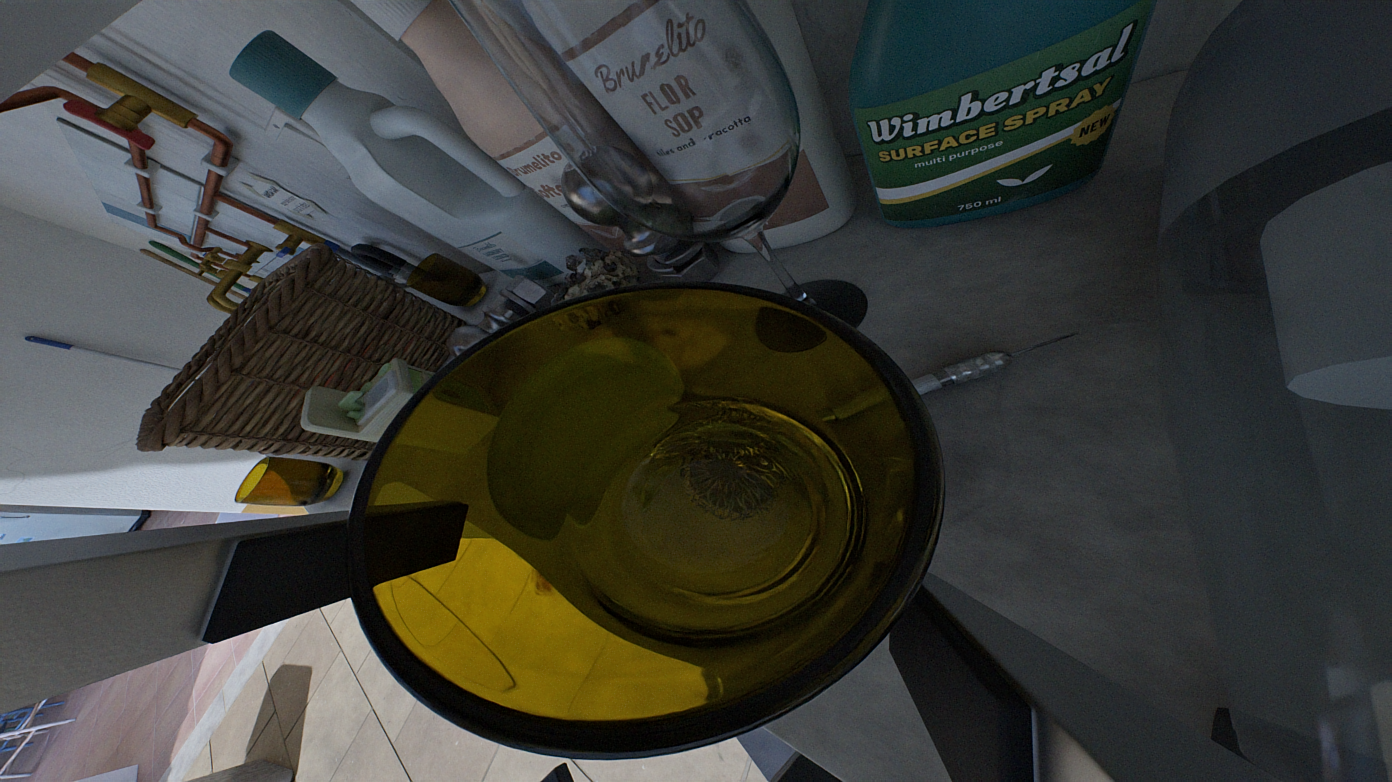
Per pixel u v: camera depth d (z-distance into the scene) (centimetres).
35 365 146.6
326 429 32.5
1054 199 22.0
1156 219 19.0
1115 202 20.3
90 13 27.9
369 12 21.8
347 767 140.2
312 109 30.7
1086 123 17.7
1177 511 14.2
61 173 87.7
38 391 147.8
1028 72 15.8
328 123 31.3
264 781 145.6
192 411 38.7
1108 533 14.8
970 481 17.7
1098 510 15.2
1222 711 10.7
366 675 158.6
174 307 168.7
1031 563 15.5
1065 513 15.6
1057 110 17.1
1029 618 14.8
